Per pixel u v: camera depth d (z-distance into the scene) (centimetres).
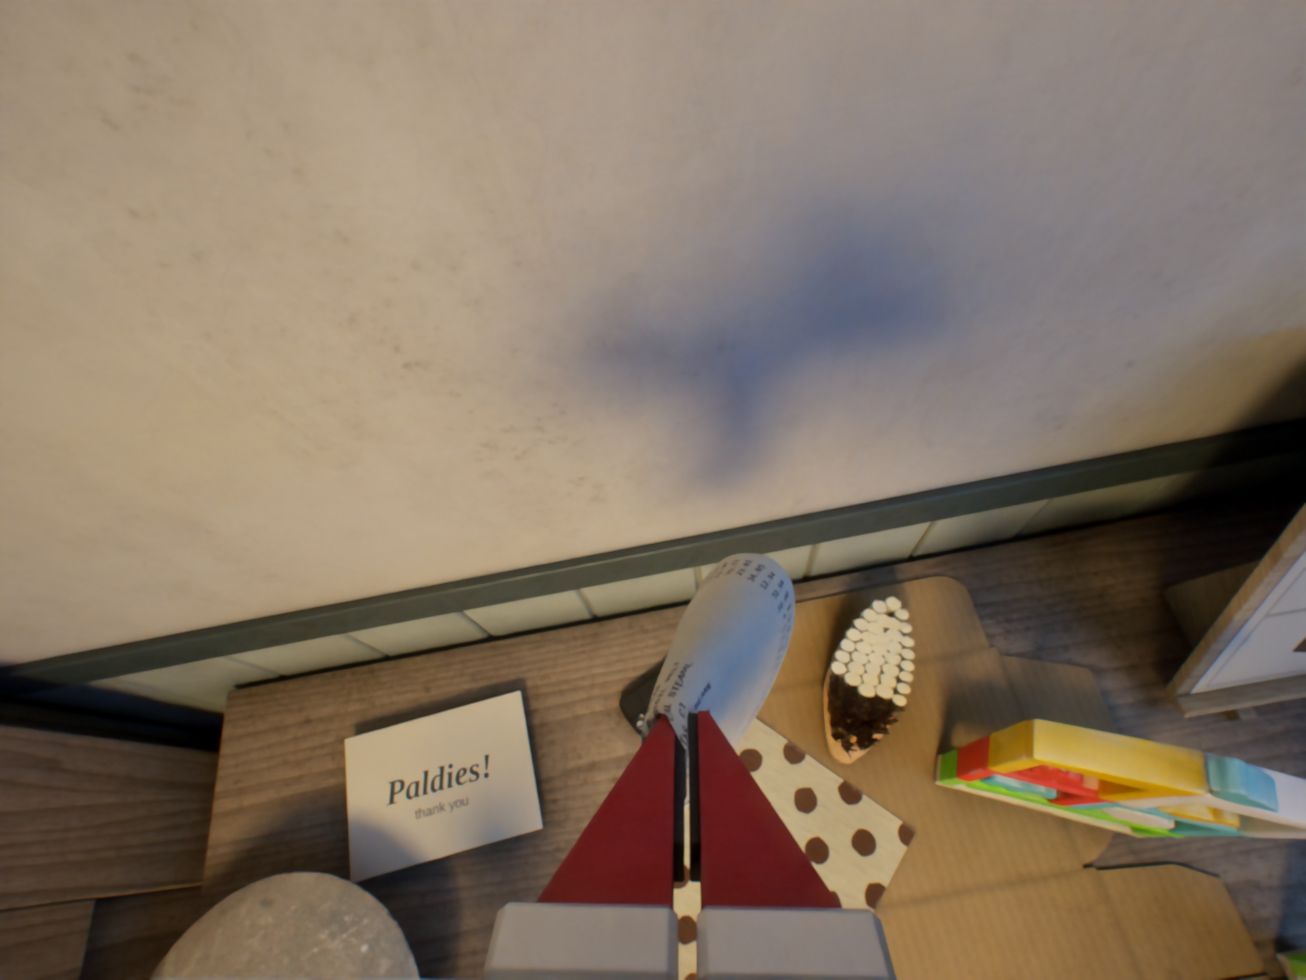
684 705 14.7
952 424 39.7
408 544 41.7
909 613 56.2
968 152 22.7
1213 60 21.3
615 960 9.6
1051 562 57.3
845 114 20.7
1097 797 39.0
